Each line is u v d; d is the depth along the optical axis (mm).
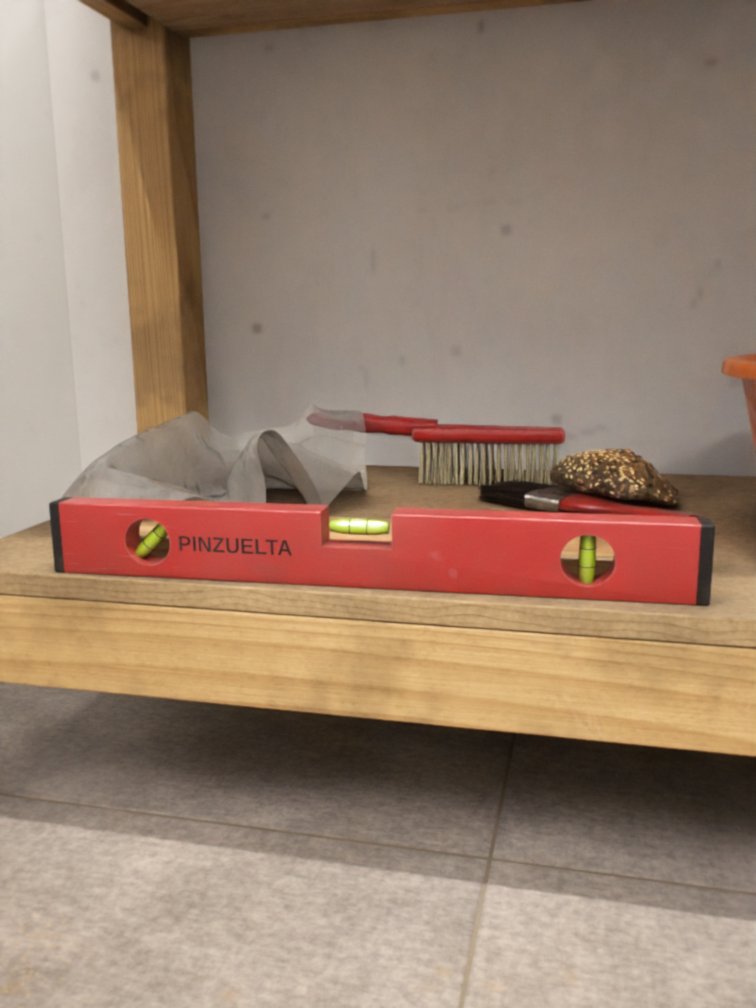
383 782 769
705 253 1000
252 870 650
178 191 1036
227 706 923
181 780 777
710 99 968
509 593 573
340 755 817
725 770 782
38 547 711
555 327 1055
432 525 575
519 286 1055
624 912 599
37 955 565
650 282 1020
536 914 598
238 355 1157
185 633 619
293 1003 523
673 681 544
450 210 1057
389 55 1038
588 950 564
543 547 563
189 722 888
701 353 1022
